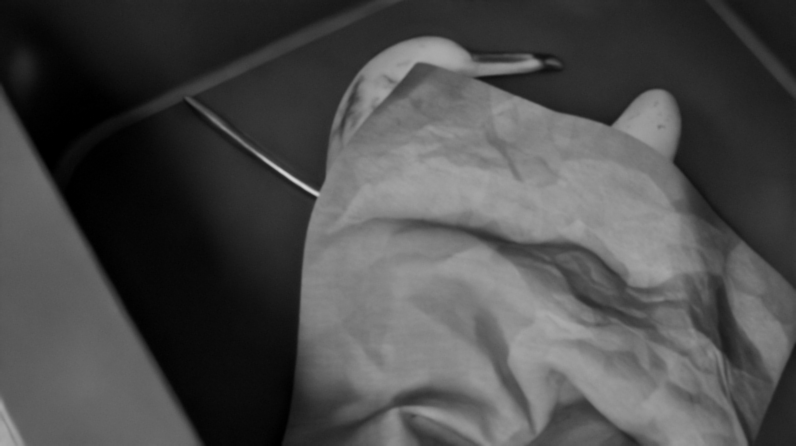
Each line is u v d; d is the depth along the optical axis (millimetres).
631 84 804
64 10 721
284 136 785
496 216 701
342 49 815
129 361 492
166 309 731
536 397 641
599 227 696
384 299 680
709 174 774
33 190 526
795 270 744
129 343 495
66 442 476
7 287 506
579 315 643
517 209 699
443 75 746
